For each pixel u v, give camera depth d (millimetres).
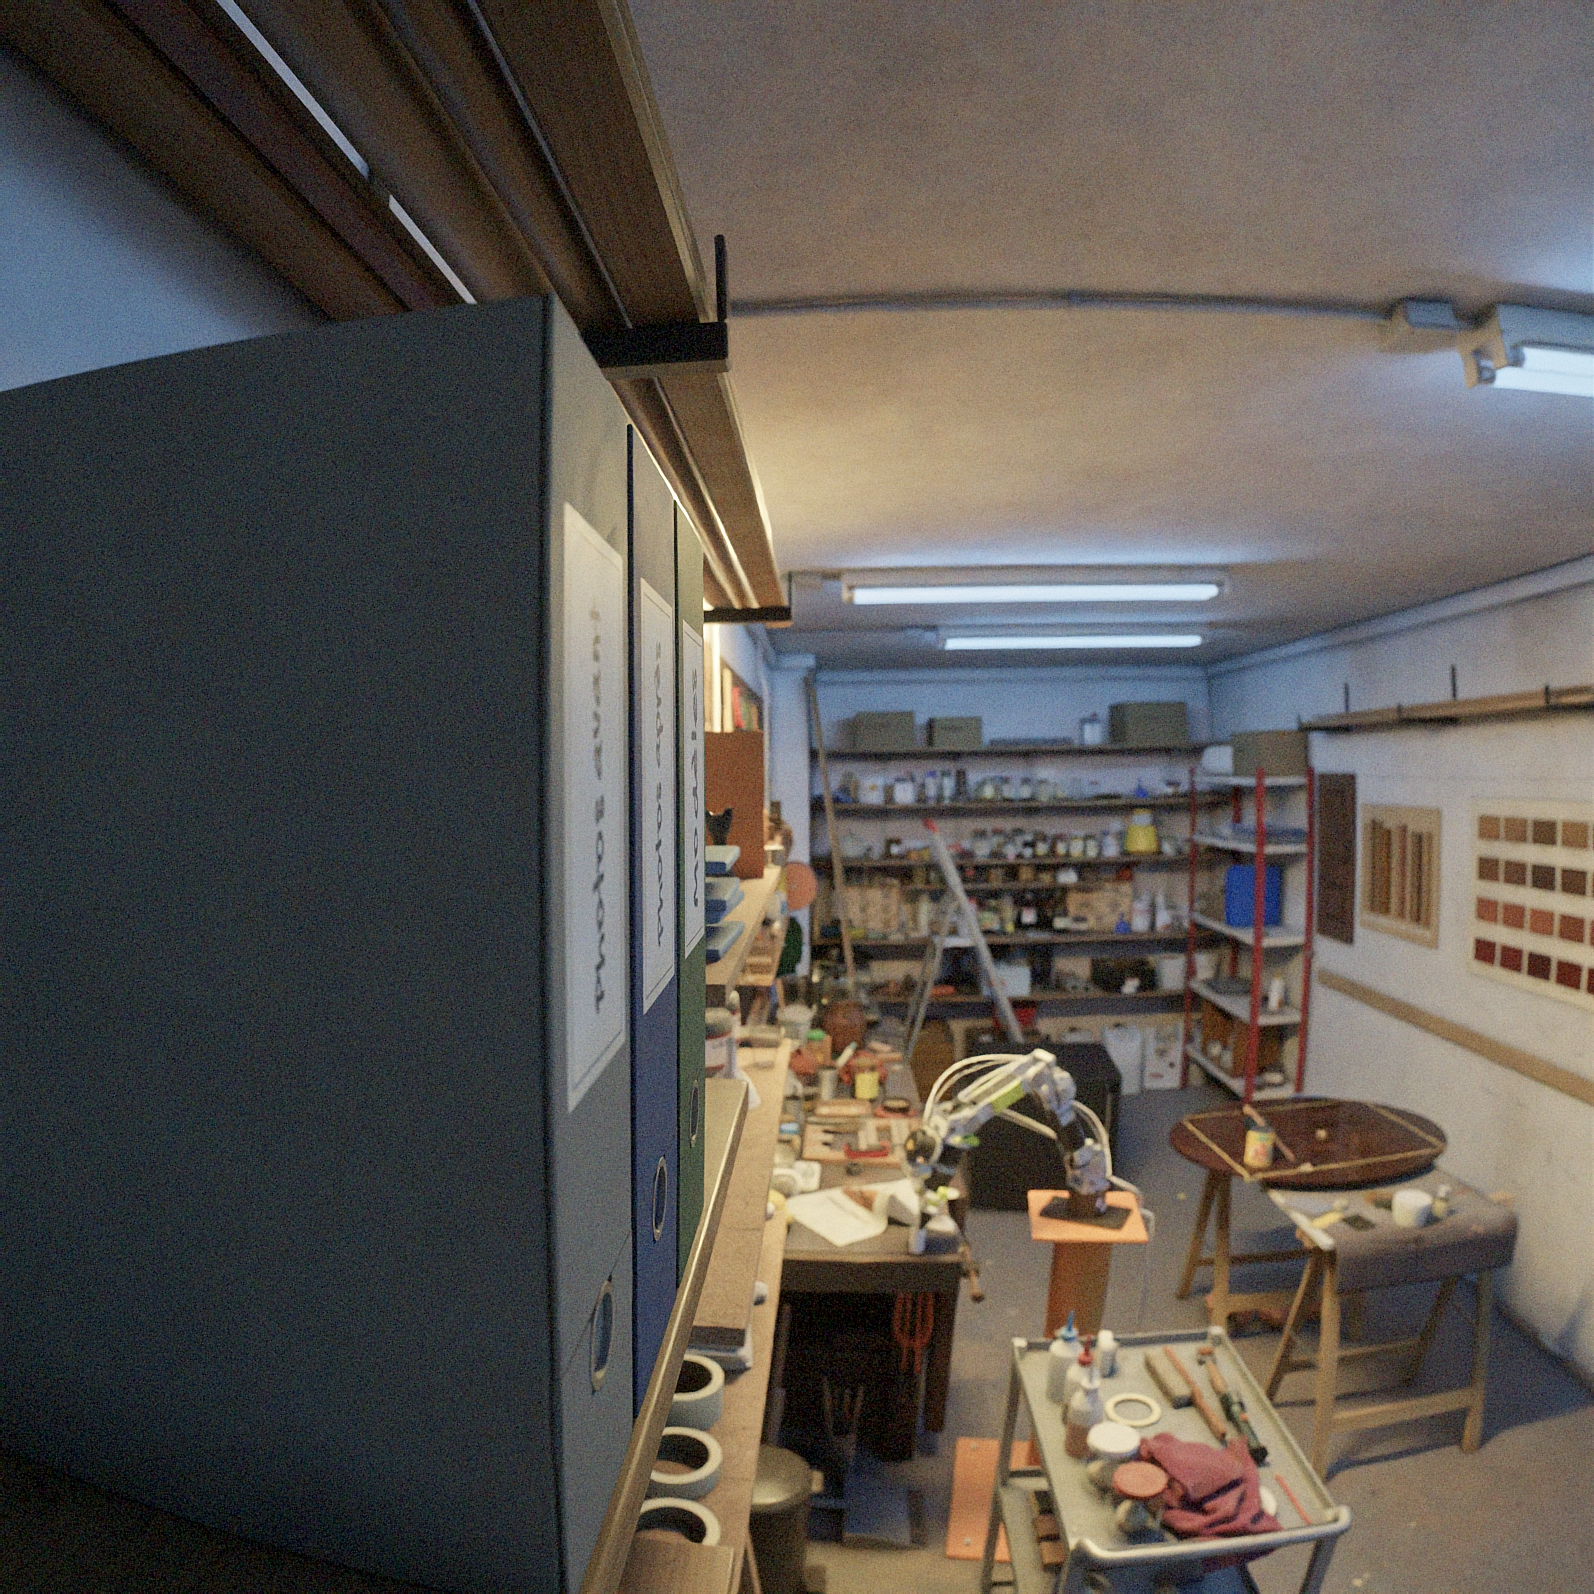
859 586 3036
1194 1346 1623
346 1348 198
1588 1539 1282
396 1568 193
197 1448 204
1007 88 750
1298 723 4037
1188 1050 5517
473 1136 195
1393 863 3521
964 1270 2375
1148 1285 3127
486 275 504
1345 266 971
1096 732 5545
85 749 218
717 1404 1013
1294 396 1397
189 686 213
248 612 211
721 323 560
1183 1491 1151
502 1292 192
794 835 5225
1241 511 2127
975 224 992
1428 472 1701
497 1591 188
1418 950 3315
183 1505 205
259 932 206
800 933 4531
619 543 266
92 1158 213
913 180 914
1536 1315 2190
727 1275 823
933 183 917
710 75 761
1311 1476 1139
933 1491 2171
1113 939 5810
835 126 830
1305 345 1204
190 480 216
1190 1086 5277
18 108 304
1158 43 660
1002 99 767
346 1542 196
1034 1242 3602
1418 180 771
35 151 318
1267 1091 4280
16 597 225
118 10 281
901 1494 2169
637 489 293
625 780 269
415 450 205
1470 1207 1966
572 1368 197
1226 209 897
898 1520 2063
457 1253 194
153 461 218
